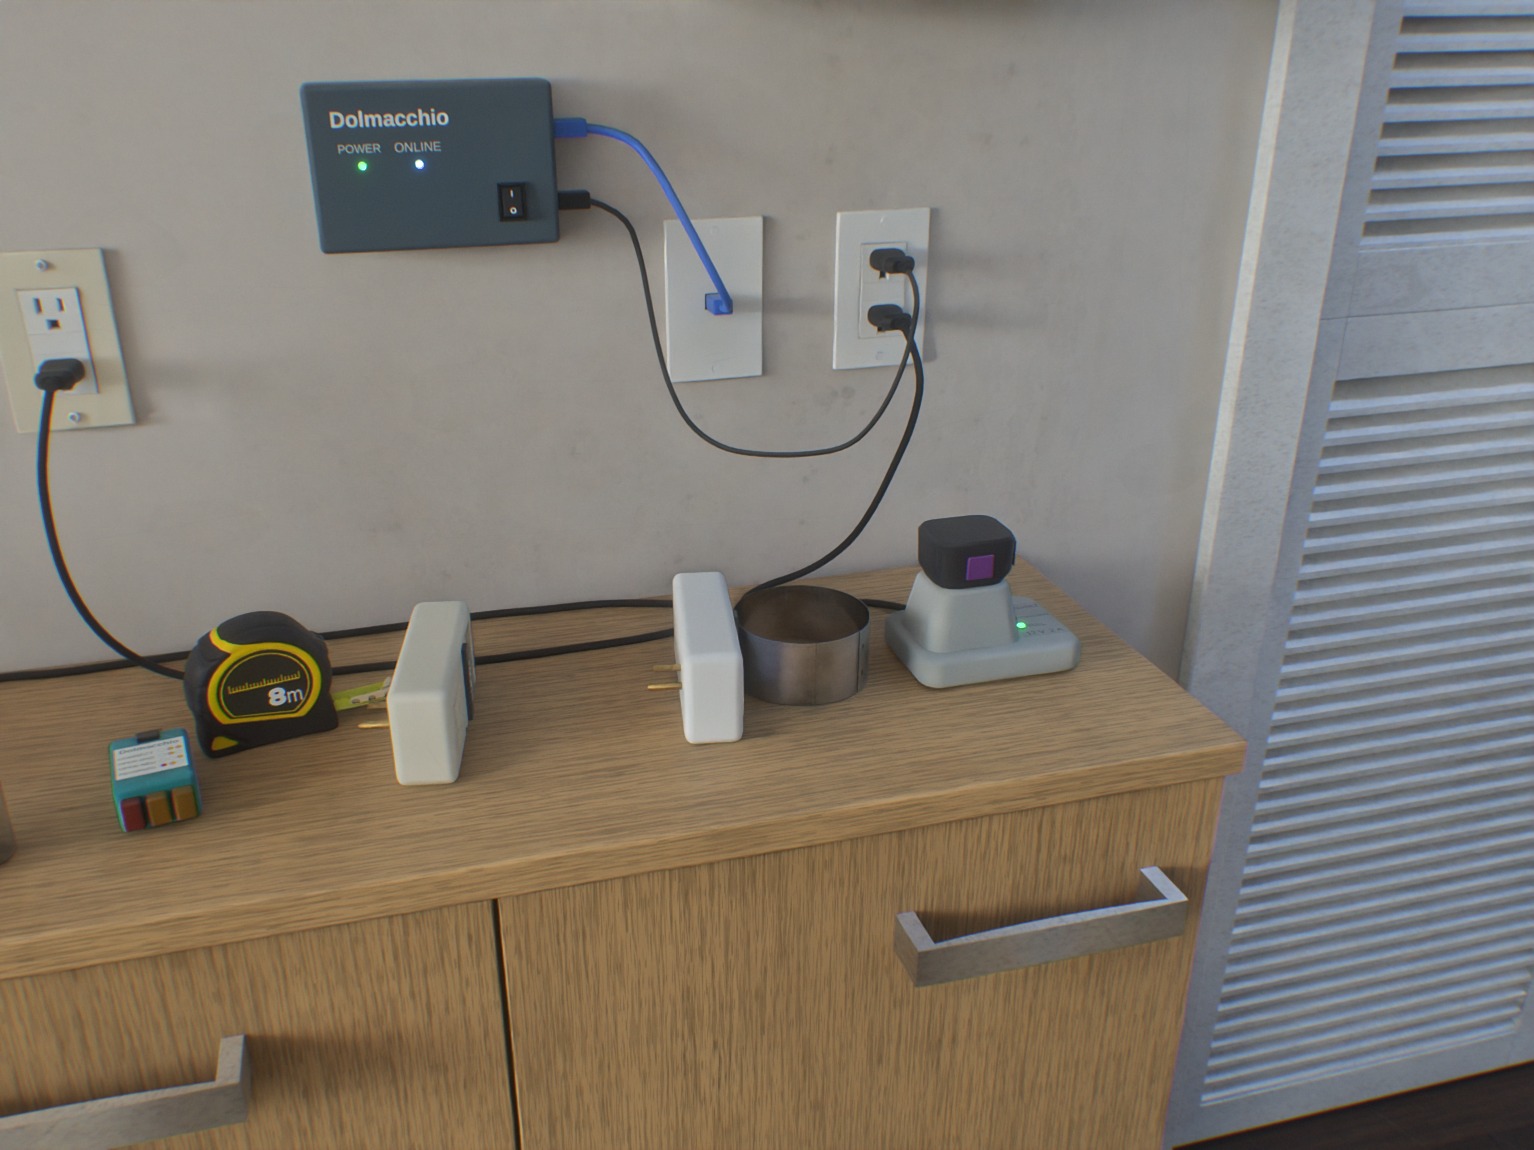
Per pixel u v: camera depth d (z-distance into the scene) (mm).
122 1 768
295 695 795
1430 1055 1543
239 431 880
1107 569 1110
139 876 679
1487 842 1429
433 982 717
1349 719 1309
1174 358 1046
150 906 657
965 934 806
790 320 950
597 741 800
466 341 896
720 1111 810
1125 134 961
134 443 865
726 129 886
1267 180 987
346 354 878
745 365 949
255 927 665
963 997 826
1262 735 1272
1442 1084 1587
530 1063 756
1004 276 980
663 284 916
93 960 649
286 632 780
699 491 984
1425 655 1291
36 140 784
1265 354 1046
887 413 999
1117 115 954
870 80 898
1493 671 1340
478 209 831
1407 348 1138
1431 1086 1584
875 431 1002
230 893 666
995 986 830
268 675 782
